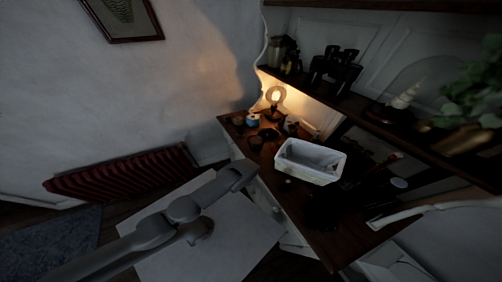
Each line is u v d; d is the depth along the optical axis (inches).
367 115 17.14
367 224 20.79
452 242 21.11
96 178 43.59
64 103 31.84
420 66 15.59
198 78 38.57
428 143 13.74
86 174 42.69
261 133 33.85
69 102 32.04
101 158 46.74
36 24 22.67
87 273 10.39
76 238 50.84
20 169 39.57
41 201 50.82
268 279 42.96
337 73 18.88
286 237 33.45
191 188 28.59
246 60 39.68
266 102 41.04
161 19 27.41
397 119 15.90
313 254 22.32
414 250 26.70
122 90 34.09
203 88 41.29
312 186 25.24
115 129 40.91
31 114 31.16
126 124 40.99
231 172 17.67
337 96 20.41
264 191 32.51
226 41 34.31
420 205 17.48
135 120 41.07
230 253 21.22
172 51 31.89
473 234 18.77
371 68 19.09
